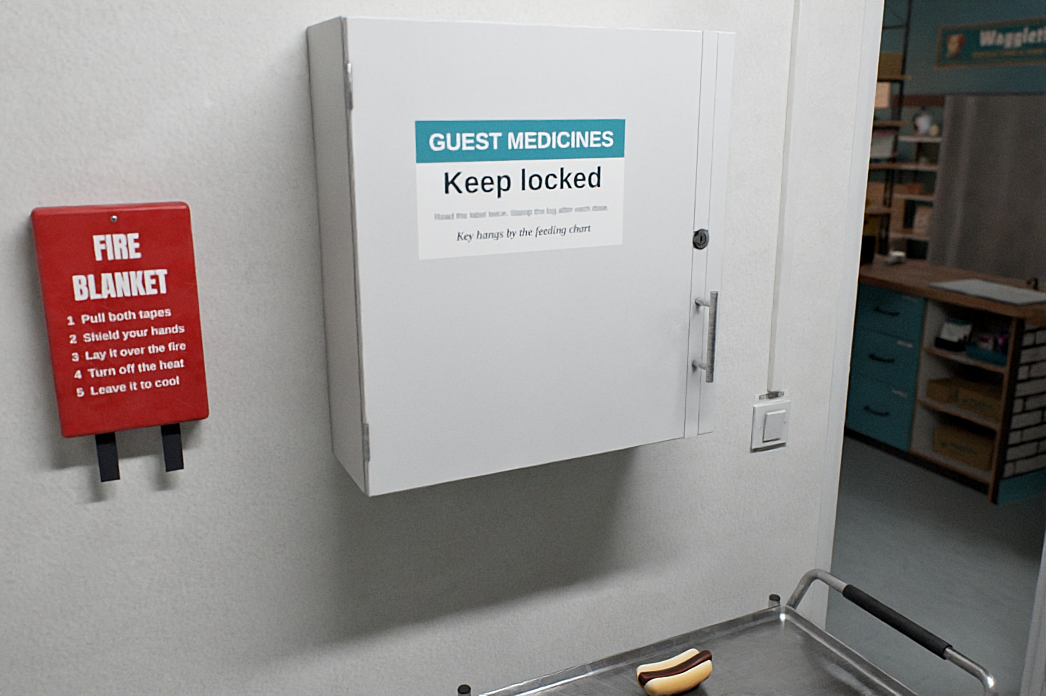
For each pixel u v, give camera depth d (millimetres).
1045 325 3935
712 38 1258
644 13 1414
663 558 1693
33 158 1097
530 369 1252
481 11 1299
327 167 1183
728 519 1743
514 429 1263
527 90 1155
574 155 1205
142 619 1286
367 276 1119
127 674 1294
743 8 1492
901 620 1573
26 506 1184
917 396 4529
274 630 1379
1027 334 4008
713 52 1264
